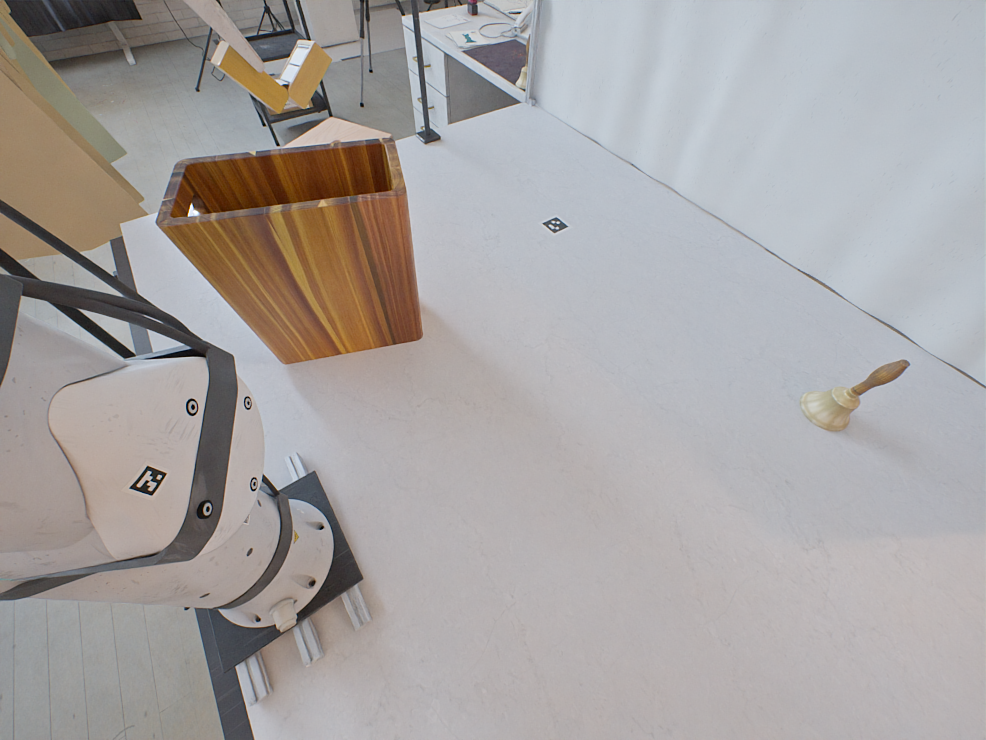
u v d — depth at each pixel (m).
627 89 1.056
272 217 0.489
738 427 0.685
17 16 2.953
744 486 0.627
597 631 0.517
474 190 1.070
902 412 0.707
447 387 0.721
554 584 0.546
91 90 3.123
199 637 1.156
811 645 0.512
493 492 0.616
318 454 0.646
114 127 2.804
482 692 0.480
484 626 0.518
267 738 0.454
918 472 0.645
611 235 0.972
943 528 0.596
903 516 0.605
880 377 0.597
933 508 0.613
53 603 1.198
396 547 0.569
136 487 0.177
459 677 0.488
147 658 1.127
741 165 0.918
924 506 0.614
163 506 0.188
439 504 0.604
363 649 0.502
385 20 4.134
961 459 0.659
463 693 0.479
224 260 0.523
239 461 0.251
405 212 0.532
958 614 0.534
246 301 0.591
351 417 0.684
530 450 0.655
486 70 1.628
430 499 0.608
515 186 1.083
